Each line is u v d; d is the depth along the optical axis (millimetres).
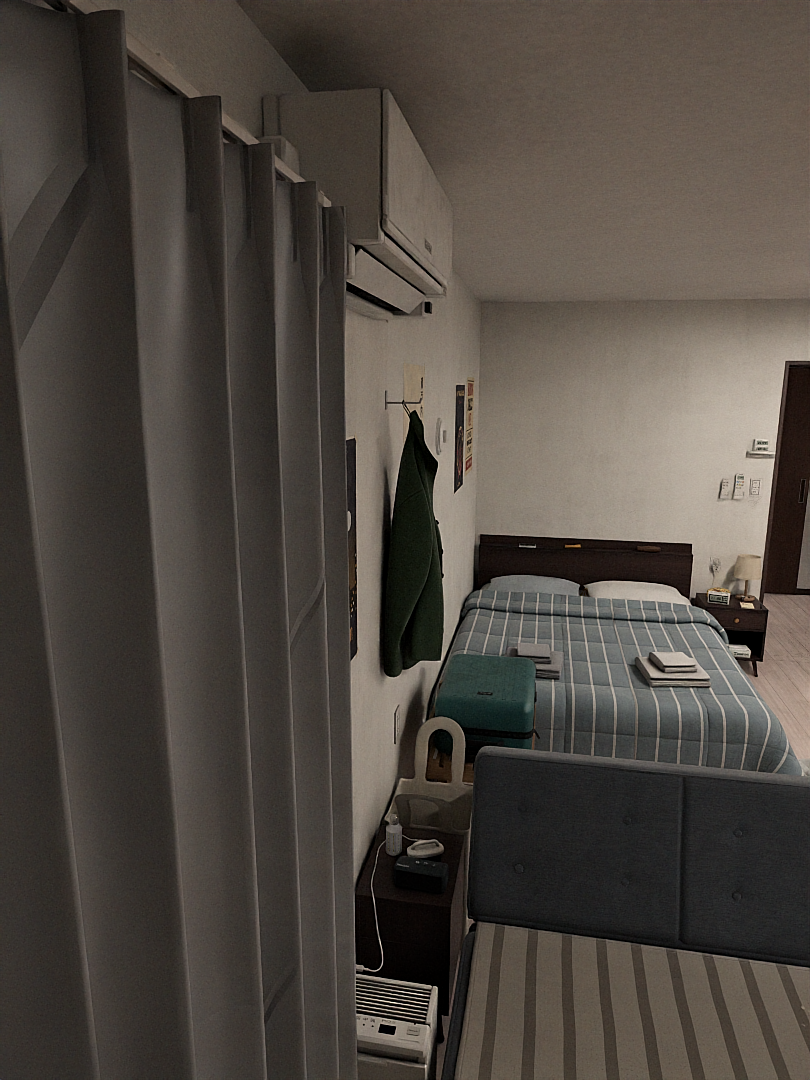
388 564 2222
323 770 1093
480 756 2060
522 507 5135
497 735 2613
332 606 1184
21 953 501
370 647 2132
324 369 1107
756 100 1430
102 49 514
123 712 610
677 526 4965
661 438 4870
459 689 2714
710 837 1926
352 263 1214
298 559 1027
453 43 1203
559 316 4836
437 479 3298
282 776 935
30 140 507
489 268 3495
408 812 2321
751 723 3052
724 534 4919
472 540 5067
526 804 2018
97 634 594
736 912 1899
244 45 1112
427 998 1679
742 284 3960
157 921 649
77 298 545
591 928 1951
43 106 510
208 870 807
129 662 602
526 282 3954
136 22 830
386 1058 1572
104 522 579
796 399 6267
